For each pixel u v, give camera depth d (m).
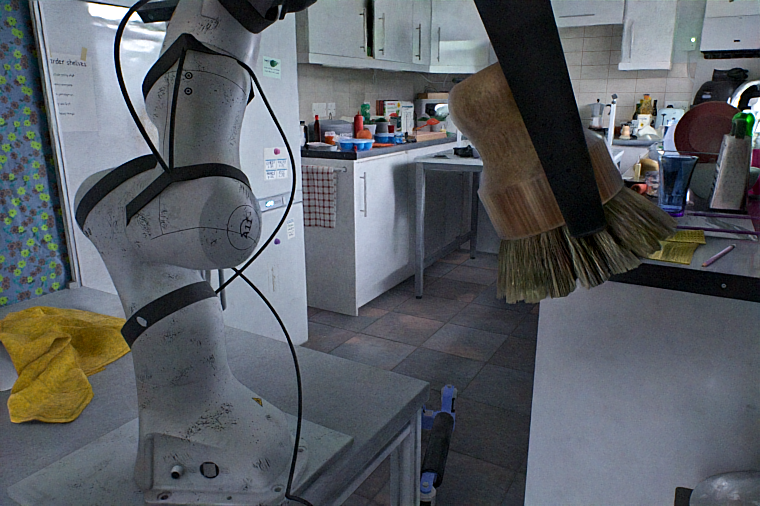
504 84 0.185
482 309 3.243
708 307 0.939
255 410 0.708
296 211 2.460
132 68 1.736
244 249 0.602
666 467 1.037
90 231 0.652
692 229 1.205
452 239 4.423
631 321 1.006
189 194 0.577
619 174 0.200
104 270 1.742
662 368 0.999
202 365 0.668
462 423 2.113
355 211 2.984
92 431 0.836
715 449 0.987
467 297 3.436
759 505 0.798
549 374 1.108
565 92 0.167
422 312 3.199
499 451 1.946
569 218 0.183
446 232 4.138
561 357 1.087
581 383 1.080
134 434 0.805
